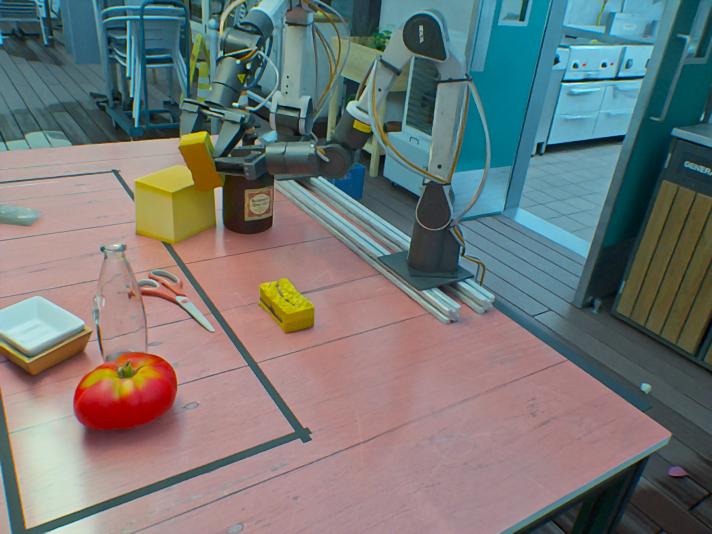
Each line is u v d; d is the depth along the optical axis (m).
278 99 1.416
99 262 1.074
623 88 5.136
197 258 1.120
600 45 4.933
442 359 0.912
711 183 2.303
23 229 1.159
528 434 0.784
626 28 5.875
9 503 0.620
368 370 0.871
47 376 0.797
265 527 0.624
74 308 0.941
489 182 3.628
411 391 0.839
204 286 1.035
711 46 2.480
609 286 2.921
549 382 0.886
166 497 0.645
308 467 0.700
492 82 3.275
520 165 3.788
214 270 1.087
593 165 4.985
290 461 0.706
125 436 0.716
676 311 2.509
